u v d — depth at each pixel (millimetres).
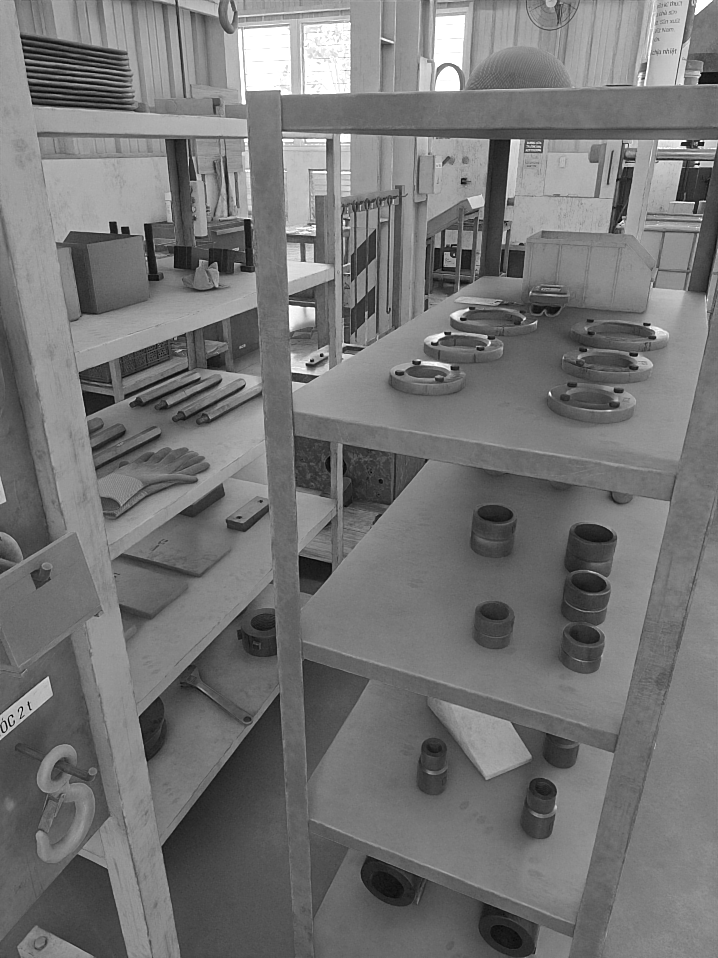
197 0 4894
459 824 1116
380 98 646
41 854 798
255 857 1624
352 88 4390
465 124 625
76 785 834
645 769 818
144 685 1400
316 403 849
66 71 1031
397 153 5114
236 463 1533
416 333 1166
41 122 926
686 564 700
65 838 838
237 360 5359
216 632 1583
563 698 871
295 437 2950
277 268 754
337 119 669
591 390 855
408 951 1302
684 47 1001
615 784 844
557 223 7438
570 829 1109
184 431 1675
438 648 957
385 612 1030
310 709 2051
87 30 4345
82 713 917
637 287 1298
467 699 890
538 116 600
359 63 4314
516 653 948
